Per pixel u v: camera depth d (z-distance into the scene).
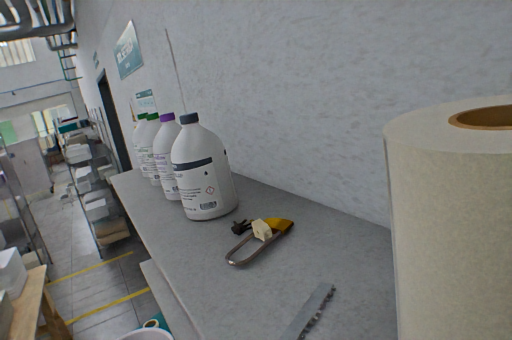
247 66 0.660
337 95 0.467
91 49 3.383
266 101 0.639
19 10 3.336
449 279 0.143
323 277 0.381
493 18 0.266
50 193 8.813
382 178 0.440
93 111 6.549
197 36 0.830
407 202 0.157
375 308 0.314
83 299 3.467
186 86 1.016
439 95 0.333
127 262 4.131
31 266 4.013
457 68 0.307
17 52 9.584
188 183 0.593
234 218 0.595
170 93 1.192
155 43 1.178
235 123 0.789
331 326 0.305
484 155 0.117
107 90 3.838
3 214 3.677
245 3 0.595
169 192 0.749
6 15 3.396
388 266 0.372
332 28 0.434
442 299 0.149
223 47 0.724
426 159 0.137
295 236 0.488
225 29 0.691
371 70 0.401
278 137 0.641
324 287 0.357
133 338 1.157
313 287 0.367
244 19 0.615
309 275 0.390
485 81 0.288
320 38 0.460
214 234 0.549
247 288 0.391
